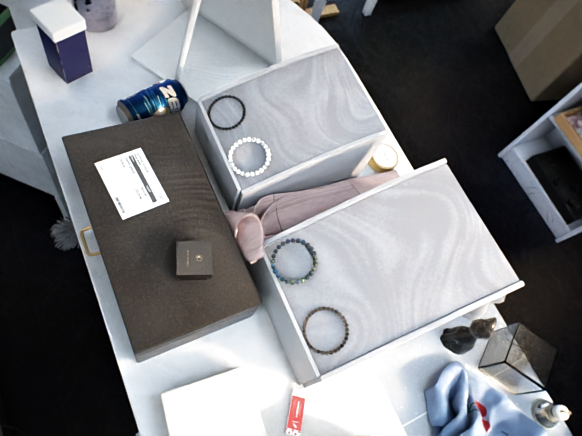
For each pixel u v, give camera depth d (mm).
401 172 979
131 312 664
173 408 660
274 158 793
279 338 776
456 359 834
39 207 1694
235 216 756
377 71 2345
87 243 776
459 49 2545
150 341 654
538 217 2183
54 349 1516
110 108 889
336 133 803
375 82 2311
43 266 1613
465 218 720
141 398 699
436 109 2326
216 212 756
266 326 784
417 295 683
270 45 914
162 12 1014
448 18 2632
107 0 900
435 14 2621
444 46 2529
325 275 708
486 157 2267
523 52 2498
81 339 1545
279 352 771
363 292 693
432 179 740
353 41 2394
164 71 937
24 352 1495
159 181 756
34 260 1615
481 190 2176
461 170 2199
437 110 2325
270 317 786
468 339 788
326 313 694
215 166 850
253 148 801
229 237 743
